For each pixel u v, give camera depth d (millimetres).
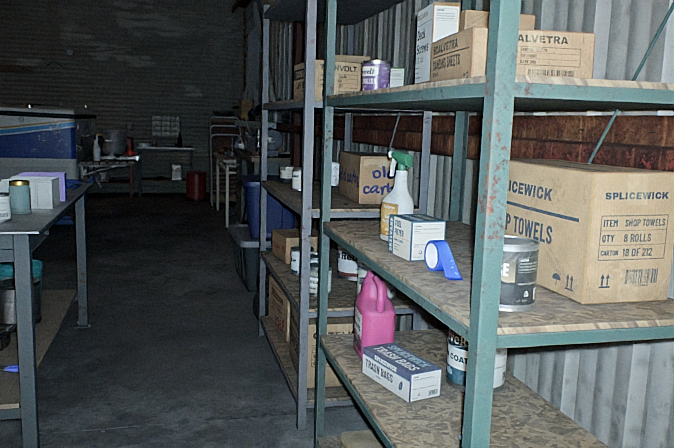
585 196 1273
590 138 1985
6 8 9701
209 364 3358
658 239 1307
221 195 9706
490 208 1075
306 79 2464
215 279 5120
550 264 1387
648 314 1237
